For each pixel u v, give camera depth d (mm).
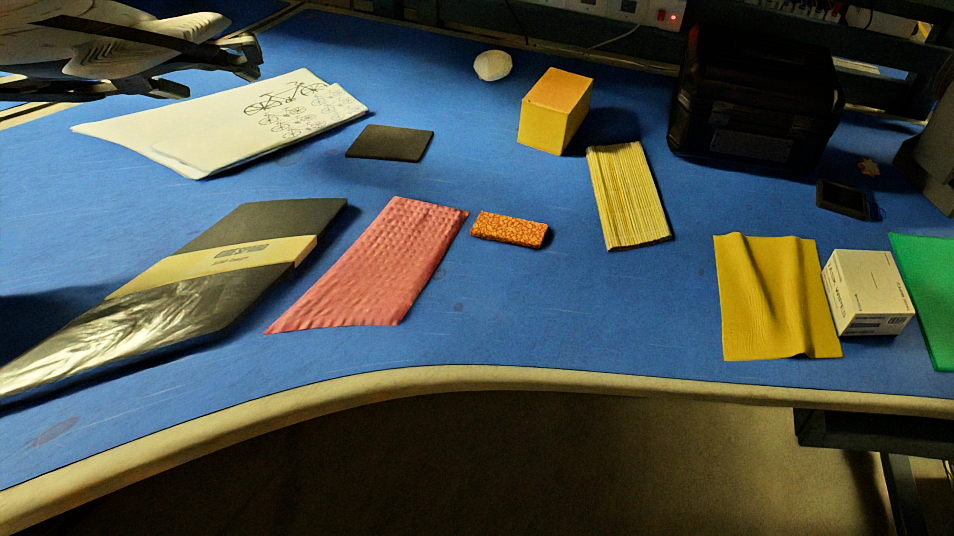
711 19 1306
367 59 1127
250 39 812
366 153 923
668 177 1085
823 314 919
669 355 787
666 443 1426
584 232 926
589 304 819
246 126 914
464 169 964
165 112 925
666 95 1307
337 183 872
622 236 930
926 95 1502
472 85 1153
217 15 743
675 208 1024
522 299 795
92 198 831
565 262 868
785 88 1054
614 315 816
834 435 852
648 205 1003
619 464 1367
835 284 923
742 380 785
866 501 1461
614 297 841
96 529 1294
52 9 682
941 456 980
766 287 931
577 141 1101
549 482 1318
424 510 1273
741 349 825
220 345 704
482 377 702
